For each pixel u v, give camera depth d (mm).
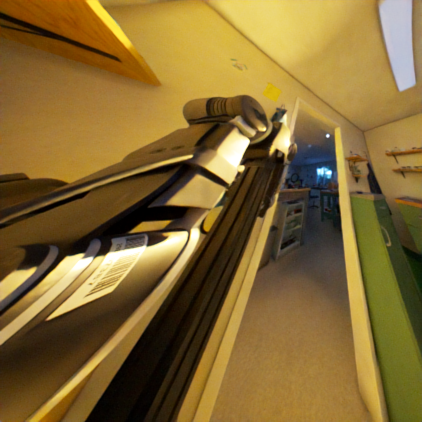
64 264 83
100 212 96
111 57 487
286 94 1186
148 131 532
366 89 1583
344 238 1173
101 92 525
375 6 914
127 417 182
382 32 1023
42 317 81
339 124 1918
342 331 1113
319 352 1028
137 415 181
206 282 209
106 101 521
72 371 96
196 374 489
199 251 226
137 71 526
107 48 466
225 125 179
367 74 1372
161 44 680
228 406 930
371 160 2419
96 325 94
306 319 1165
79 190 77
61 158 452
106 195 104
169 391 193
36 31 455
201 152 127
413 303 978
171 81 631
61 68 516
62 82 504
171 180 110
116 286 94
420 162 1845
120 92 543
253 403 918
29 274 78
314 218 3265
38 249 83
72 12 403
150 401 182
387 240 1056
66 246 86
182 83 651
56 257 84
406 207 1408
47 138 457
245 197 265
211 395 496
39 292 79
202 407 487
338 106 1936
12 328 77
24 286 78
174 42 717
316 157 6064
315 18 951
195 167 123
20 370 82
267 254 1721
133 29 651
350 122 2445
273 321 1176
